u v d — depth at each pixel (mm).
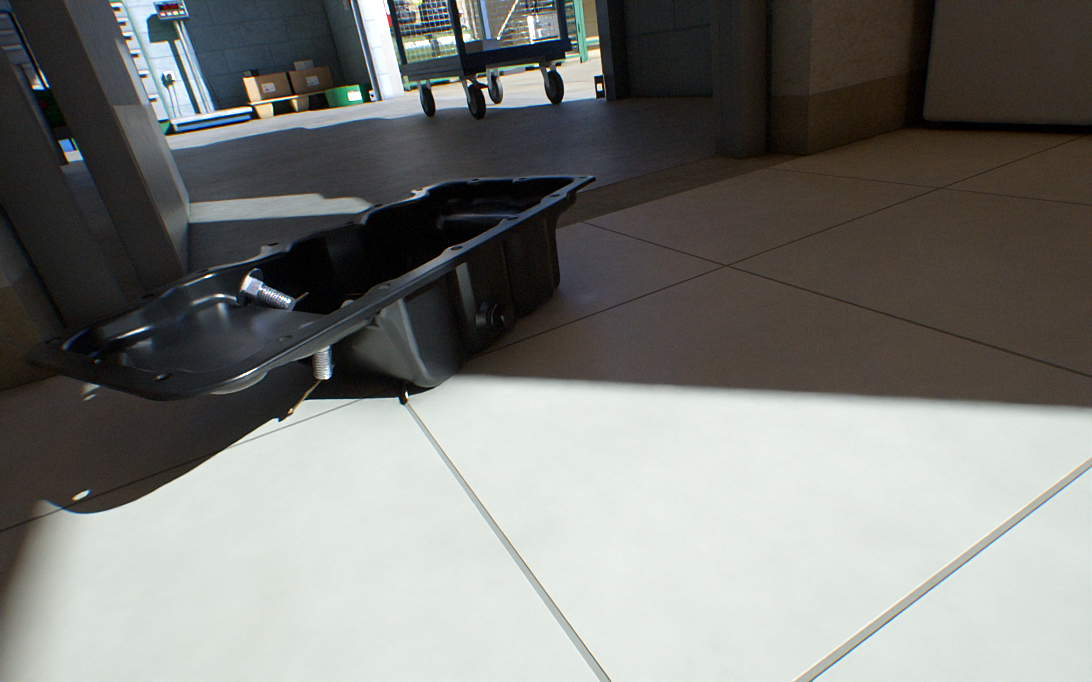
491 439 380
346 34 5515
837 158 929
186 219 1117
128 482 394
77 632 285
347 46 5625
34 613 300
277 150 2373
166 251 737
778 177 874
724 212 754
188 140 3902
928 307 456
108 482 397
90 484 398
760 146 1031
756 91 989
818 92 941
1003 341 400
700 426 362
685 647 235
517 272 521
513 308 516
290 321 409
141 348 394
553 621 254
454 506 328
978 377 367
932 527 270
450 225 641
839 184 796
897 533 270
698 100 1882
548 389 426
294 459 391
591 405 399
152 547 332
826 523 281
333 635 263
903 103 1045
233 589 296
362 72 5469
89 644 277
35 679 264
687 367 426
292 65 5904
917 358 396
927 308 455
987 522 269
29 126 576
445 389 446
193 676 254
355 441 400
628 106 2010
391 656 249
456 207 671
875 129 1032
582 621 252
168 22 5345
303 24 5840
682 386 405
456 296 458
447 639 253
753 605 247
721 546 277
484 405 418
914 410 347
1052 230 557
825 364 404
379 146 1983
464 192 679
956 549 258
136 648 272
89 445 446
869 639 228
